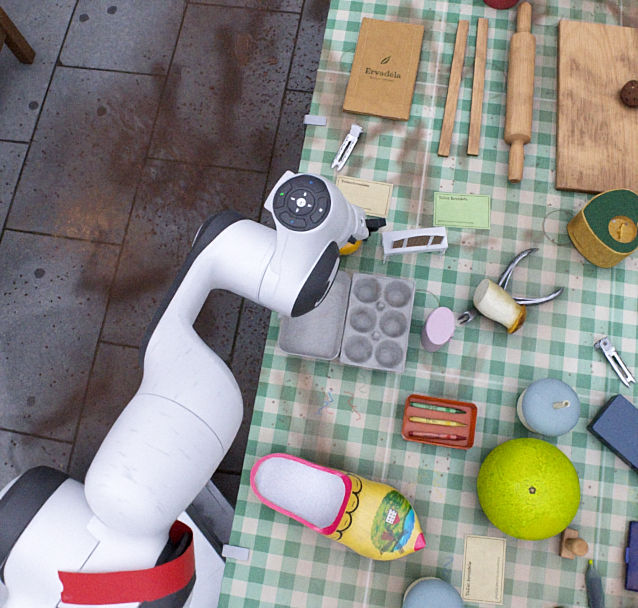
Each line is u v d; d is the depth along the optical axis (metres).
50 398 1.780
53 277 1.873
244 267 0.762
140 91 2.020
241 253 0.762
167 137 1.971
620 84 1.133
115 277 1.862
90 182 1.946
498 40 1.186
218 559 1.133
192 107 1.995
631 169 1.090
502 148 1.128
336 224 0.749
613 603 0.931
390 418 1.018
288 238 0.727
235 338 1.801
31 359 1.812
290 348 1.051
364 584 0.956
